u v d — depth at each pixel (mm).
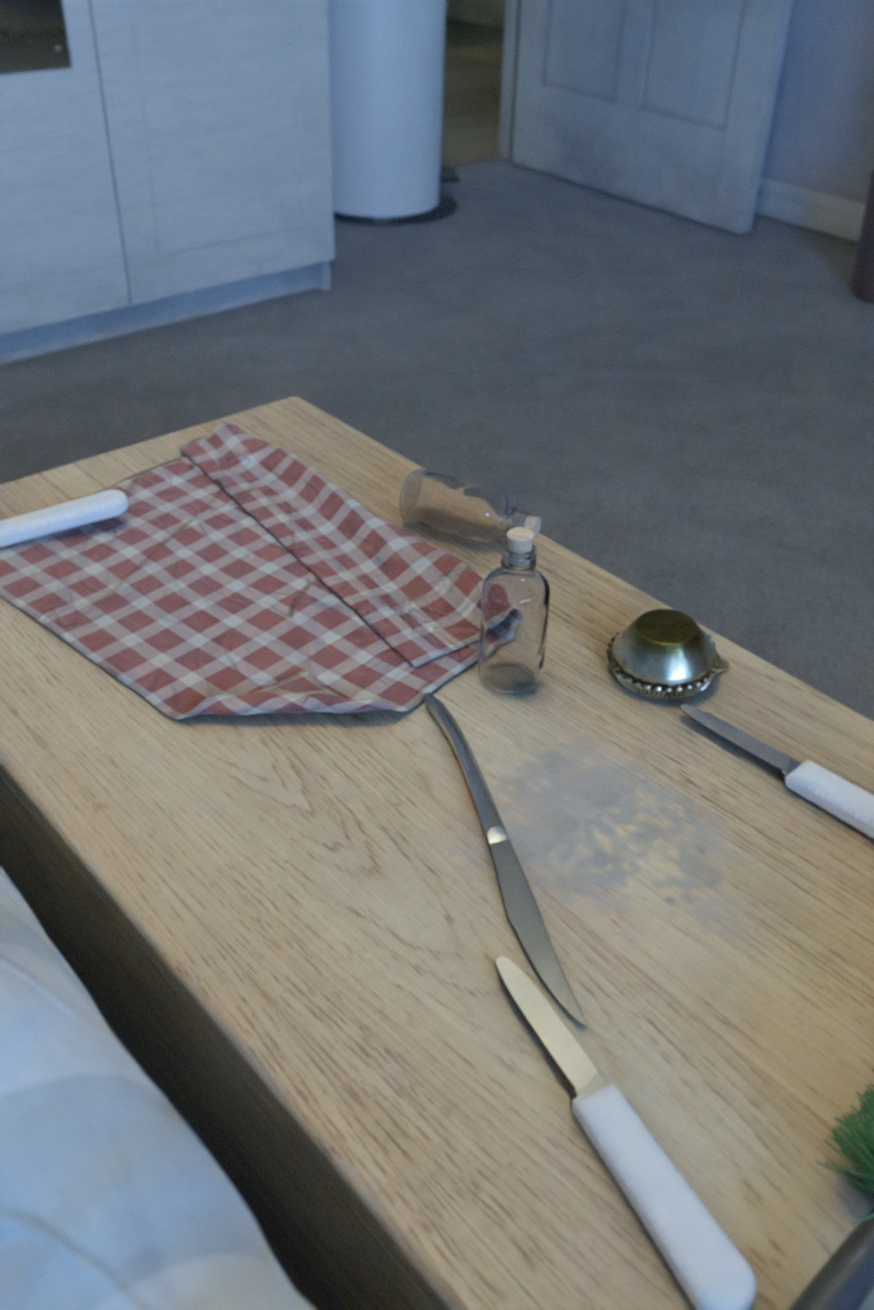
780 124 3063
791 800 626
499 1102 475
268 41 2229
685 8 2925
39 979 301
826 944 547
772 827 609
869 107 2870
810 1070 492
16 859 710
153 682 689
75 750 642
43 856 650
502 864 575
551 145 3416
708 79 2944
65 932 680
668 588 1646
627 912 559
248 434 934
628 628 705
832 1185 451
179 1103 621
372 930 546
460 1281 418
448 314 2509
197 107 2195
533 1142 462
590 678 709
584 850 592
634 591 790
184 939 538
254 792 619
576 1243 430
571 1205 441
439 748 652
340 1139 460
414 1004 513
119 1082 292
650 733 668
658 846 595
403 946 539
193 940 538
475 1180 448
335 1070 485
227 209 2334
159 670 699
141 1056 649
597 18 3145
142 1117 289
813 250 2951
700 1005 517
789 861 590
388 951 536
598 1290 416
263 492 878
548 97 3360
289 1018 505
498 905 560
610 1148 447
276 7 2209
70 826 595
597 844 595
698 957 538
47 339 2257
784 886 576
